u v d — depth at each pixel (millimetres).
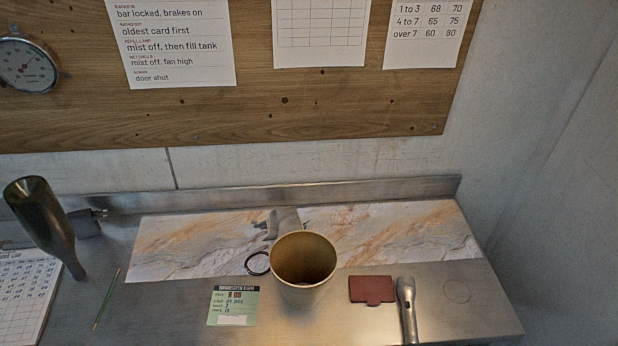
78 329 895
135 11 778
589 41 935
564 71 985
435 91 973
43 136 950
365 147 1088
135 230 1105
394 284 997
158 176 1086
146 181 1093
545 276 1182
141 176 1080
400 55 896
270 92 930
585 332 1037
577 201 1043
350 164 1124
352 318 928
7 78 821
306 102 958
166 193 1106
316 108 972
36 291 956
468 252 1072
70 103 899
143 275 999
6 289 958
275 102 950
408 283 949
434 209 1185
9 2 746
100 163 1037
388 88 954
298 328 908
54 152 1000
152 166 1060
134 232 1100
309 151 1078
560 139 1093
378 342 888
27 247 1042
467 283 1003
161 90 900
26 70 814
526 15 877
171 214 1151
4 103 883
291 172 1123
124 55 834
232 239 1088
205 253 1052
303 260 962
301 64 885
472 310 949
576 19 895
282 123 992
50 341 873
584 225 1023
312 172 1131
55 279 981
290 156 1083
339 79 925
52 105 898
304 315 931
